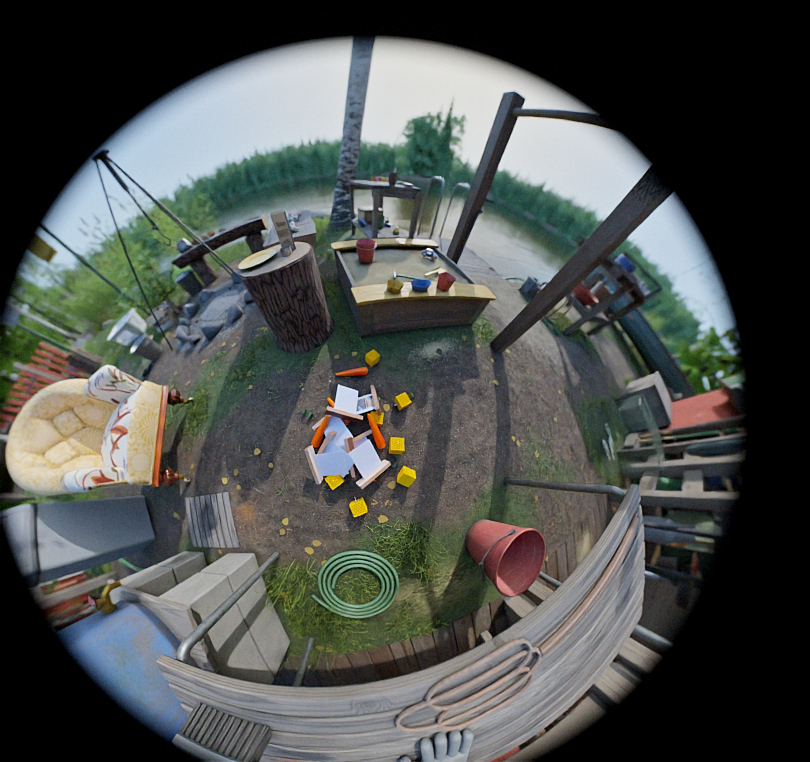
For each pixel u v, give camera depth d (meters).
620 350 1.197
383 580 0.521
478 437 0.718
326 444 0.612
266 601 0.412
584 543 0.490
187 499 0.588
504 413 0.759
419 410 0.757
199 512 0.575
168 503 0.568
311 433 0.718
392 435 0.721
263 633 0.323
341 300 0.988
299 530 0.593
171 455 0.659
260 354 0.849
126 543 0.306
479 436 0.720
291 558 0.551
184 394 0.779
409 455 0.696
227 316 0.923
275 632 0.370
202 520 0.564
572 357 0.953
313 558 0.555
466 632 0.412
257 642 0.276
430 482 0.666
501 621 0.401
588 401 0.811
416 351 0.856
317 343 0.839
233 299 1.034
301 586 0.512
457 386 0.802
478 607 0.460
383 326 0.829
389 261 0.842
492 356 0.875
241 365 0.832
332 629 0.440
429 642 0.408
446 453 0.700
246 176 33.451
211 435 0.705
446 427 0.736
